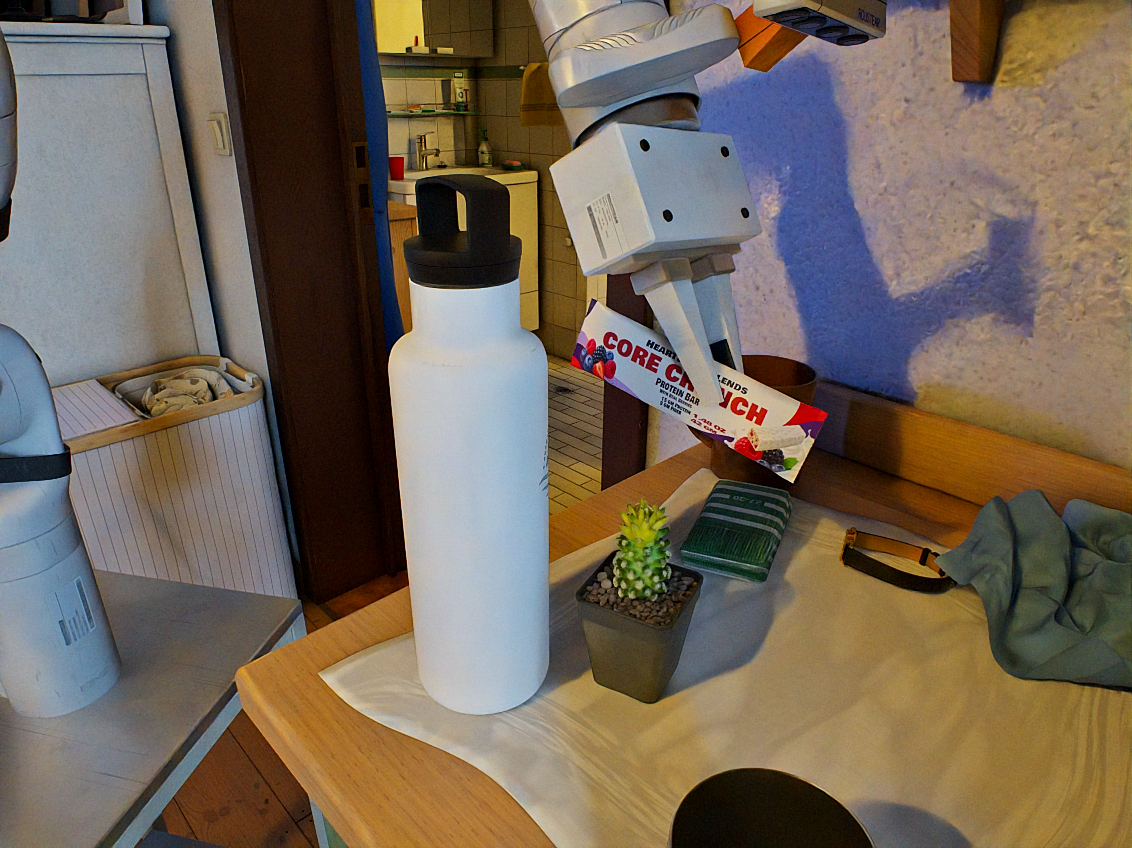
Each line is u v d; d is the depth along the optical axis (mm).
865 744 373
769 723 386
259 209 1475
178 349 1755
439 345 318
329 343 1667
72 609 616
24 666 606
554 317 3555
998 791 346
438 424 320
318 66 1465
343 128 1518
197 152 1641
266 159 1451
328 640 444
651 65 344
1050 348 552
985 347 585
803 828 263
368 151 1676
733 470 610
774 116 657
